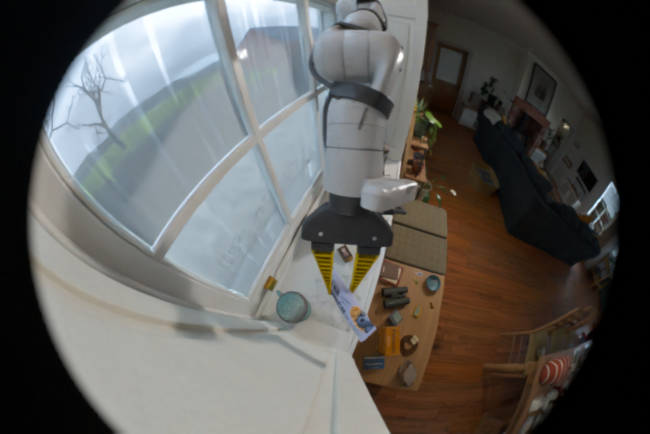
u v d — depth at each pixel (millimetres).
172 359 62
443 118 3306
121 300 63
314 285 553
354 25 126
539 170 953
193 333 125
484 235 1527
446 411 622
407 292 879
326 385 154
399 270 938
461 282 1297
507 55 1100
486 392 580
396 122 697
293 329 476
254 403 68
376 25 131
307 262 602
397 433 606
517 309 954
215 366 90
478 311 1099
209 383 65
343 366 250
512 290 1093
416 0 205
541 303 835
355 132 158
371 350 727
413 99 568
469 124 3014
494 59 1454
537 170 910
